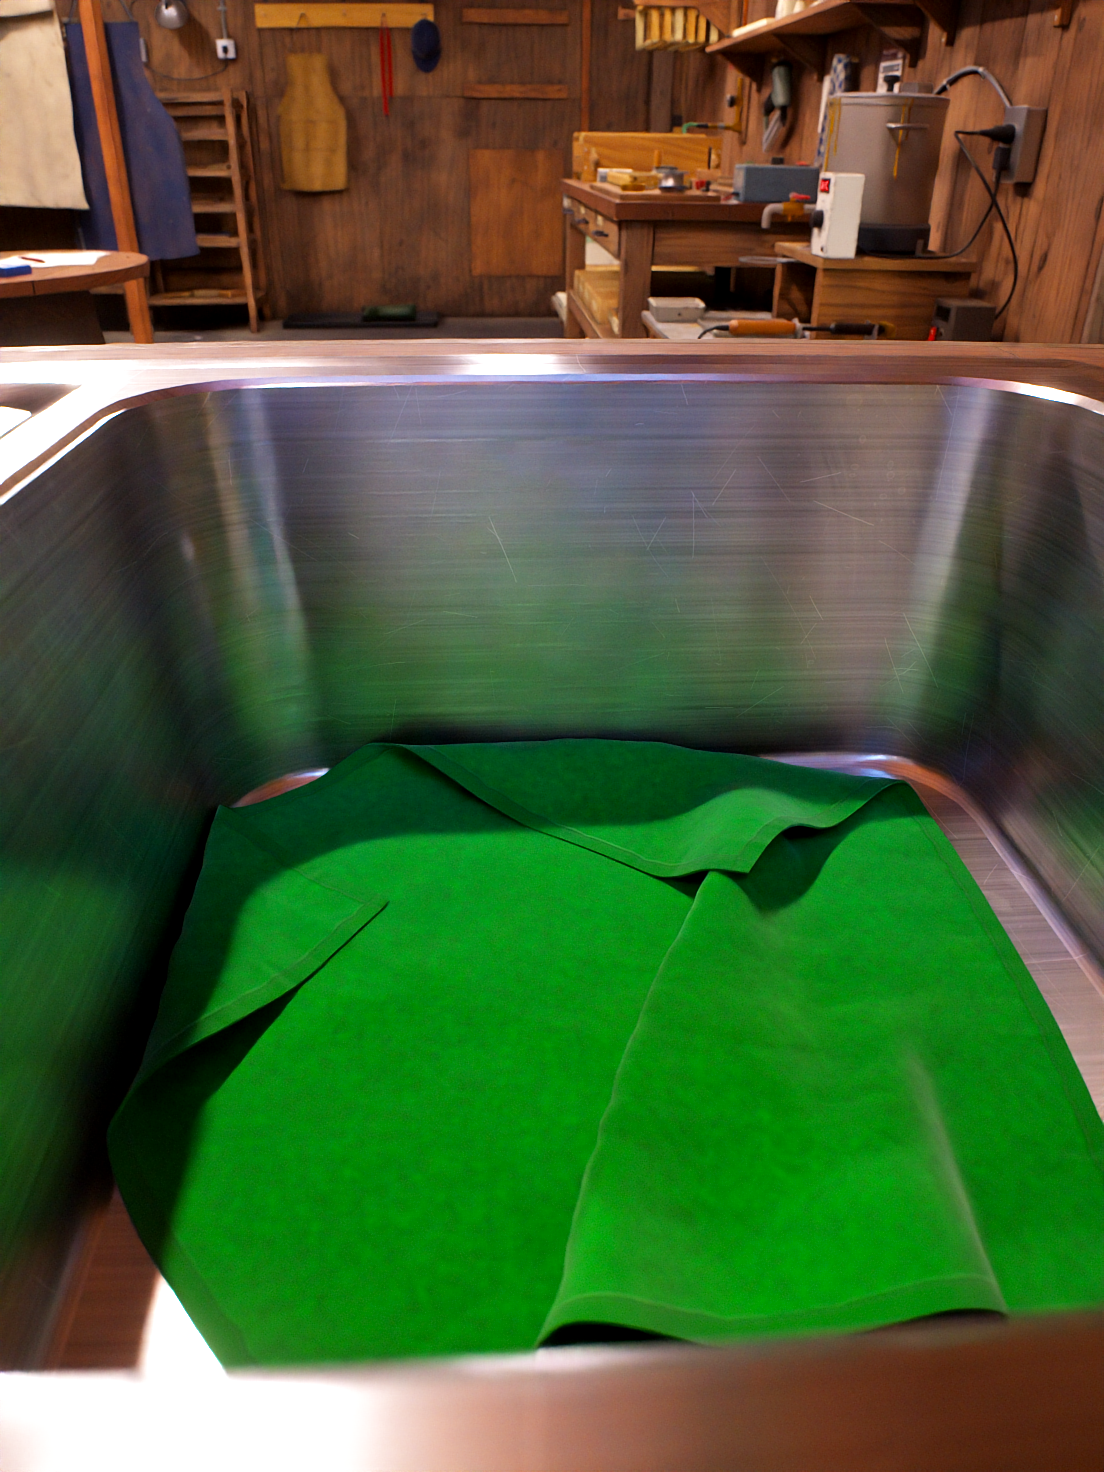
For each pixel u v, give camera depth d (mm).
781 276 2250
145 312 3397
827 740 469
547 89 5689
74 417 328
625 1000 338
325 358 406
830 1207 260
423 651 435
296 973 346
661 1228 257
